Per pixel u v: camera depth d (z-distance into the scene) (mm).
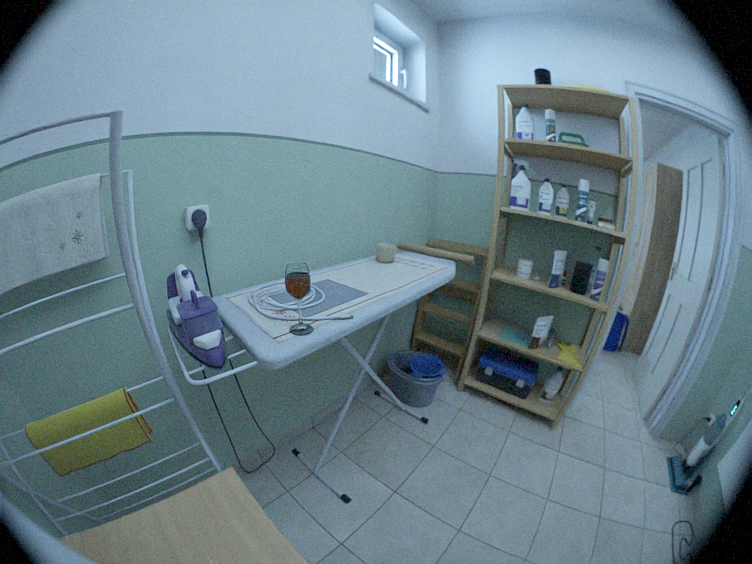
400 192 1264
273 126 670
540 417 1193
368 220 1138
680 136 814
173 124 447
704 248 542
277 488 855
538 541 522
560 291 992
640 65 377
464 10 842
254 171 681
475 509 749
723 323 374
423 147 1317
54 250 256
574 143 756
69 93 179
